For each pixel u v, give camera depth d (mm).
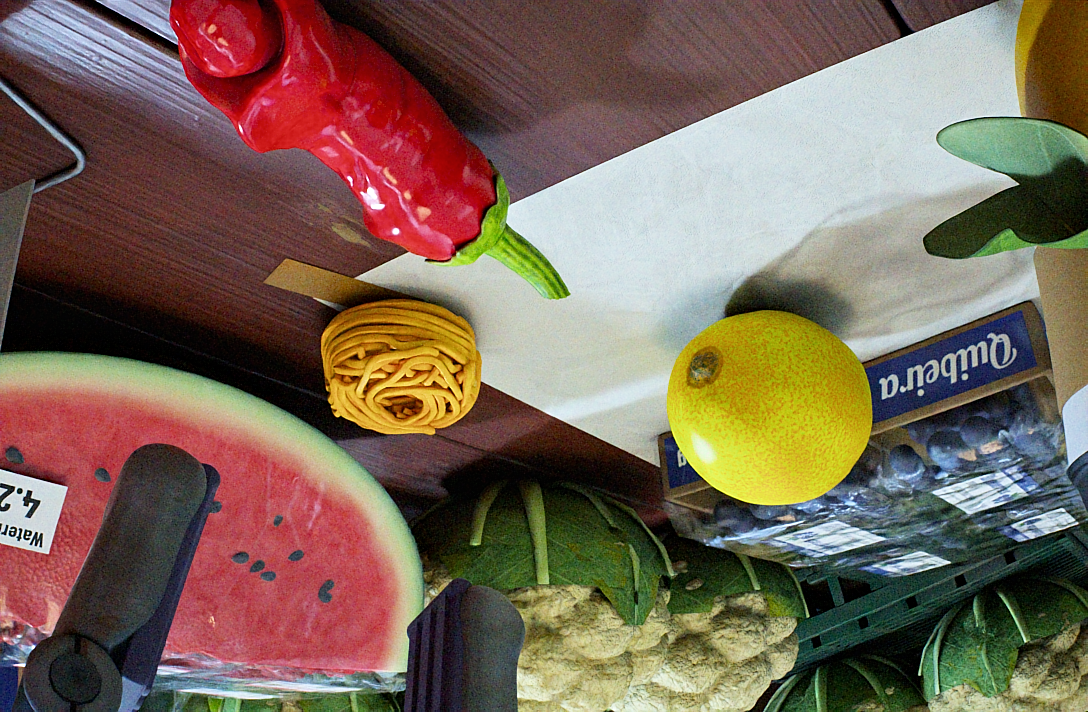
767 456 322
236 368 380
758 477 328
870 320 377
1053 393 466
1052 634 638
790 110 253
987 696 637
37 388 293
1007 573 685
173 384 326
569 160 270
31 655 89
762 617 608
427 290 332
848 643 757
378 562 409
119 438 318
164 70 220
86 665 92
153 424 325
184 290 320
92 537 320
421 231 231
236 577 366
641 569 480
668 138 263
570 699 466
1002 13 216
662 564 504
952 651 680
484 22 218
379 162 217
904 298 361
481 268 321
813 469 328
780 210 299
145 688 98
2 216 205
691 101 249
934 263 336
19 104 218
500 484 509
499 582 455
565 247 313
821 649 751
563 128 257
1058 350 276
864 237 317
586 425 461
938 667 687
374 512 400
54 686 88
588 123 255
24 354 287
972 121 166
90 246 288
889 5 223
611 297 346
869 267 336
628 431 472
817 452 324
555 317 357
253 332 352
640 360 397
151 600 104
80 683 90
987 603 690
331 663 410
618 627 459
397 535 411
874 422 402
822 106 252
